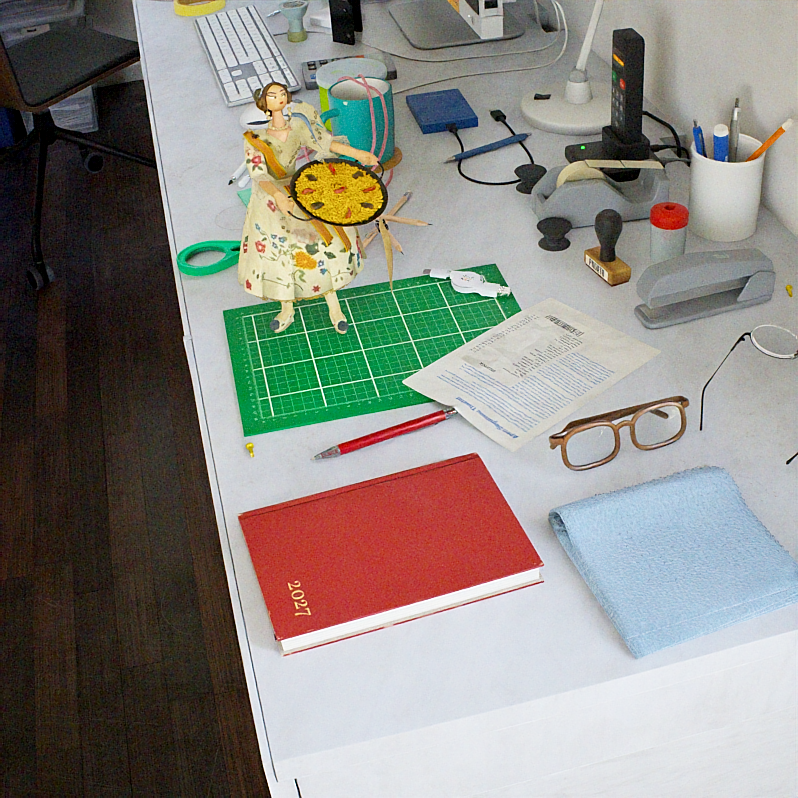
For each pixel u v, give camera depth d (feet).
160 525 6.924
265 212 3.645
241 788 5.416
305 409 3.597
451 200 4.641
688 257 3.798
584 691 2.704
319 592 2.908
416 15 6.378
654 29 5.078
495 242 4.352
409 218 4.360
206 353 3.899
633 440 3.313
